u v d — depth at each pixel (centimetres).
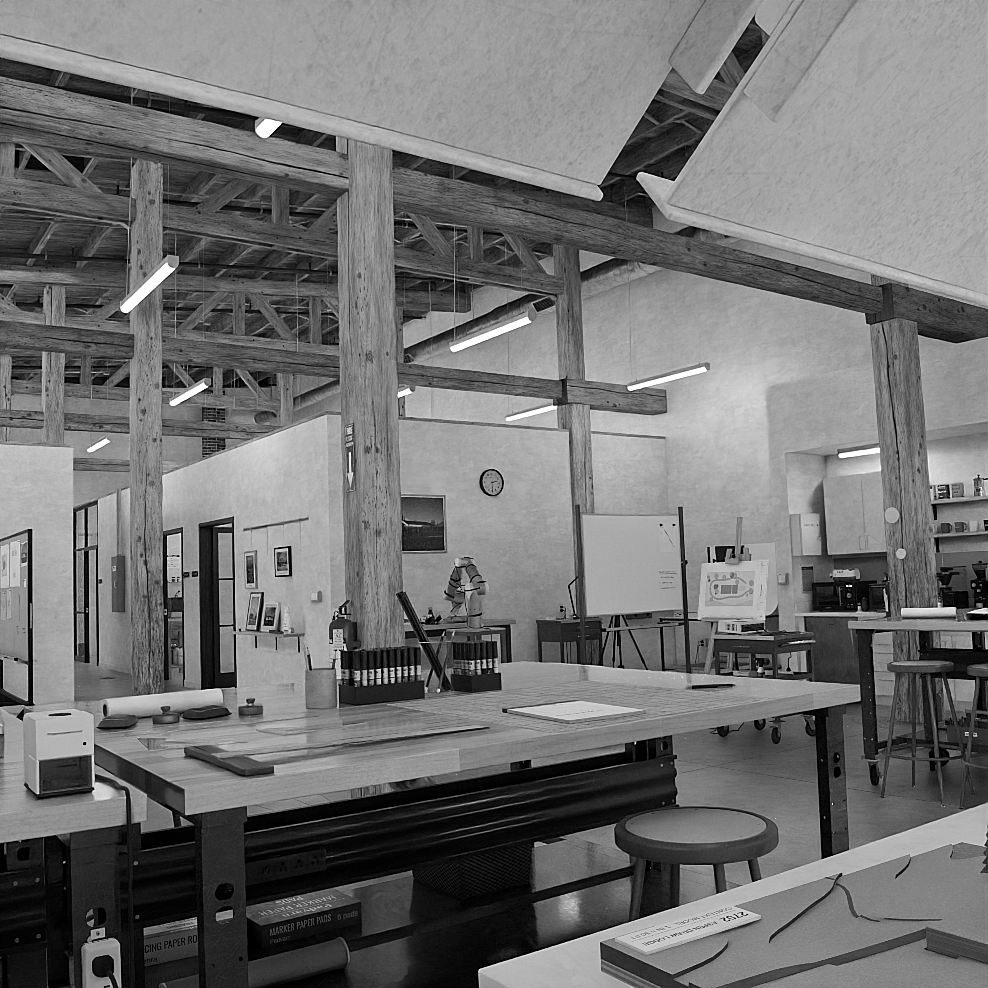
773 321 1107.5
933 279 48.8
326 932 262.6
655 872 306.4
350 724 226.2
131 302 721.9
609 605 879.4
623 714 221.3
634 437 1214.8
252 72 27.5
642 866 209.5
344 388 523.2
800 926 48.2
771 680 283.2
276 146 501.5
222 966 161.3
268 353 947.4
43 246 1156.8
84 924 149.6
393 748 190.9
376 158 527.7
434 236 1074.9
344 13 27.2
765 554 1103.3
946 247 46.9
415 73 29.4
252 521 1132.0
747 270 710.5
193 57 26.5
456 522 1051.7
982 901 49.5
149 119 463.7
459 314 1645.6
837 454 1006.7
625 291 1311.3
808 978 40.4
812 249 42.6
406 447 1024.4
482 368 1586.1
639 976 43.9
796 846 449.6
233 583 1175.7
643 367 1280.4
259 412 2184.2
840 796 259.5
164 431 1308.4
